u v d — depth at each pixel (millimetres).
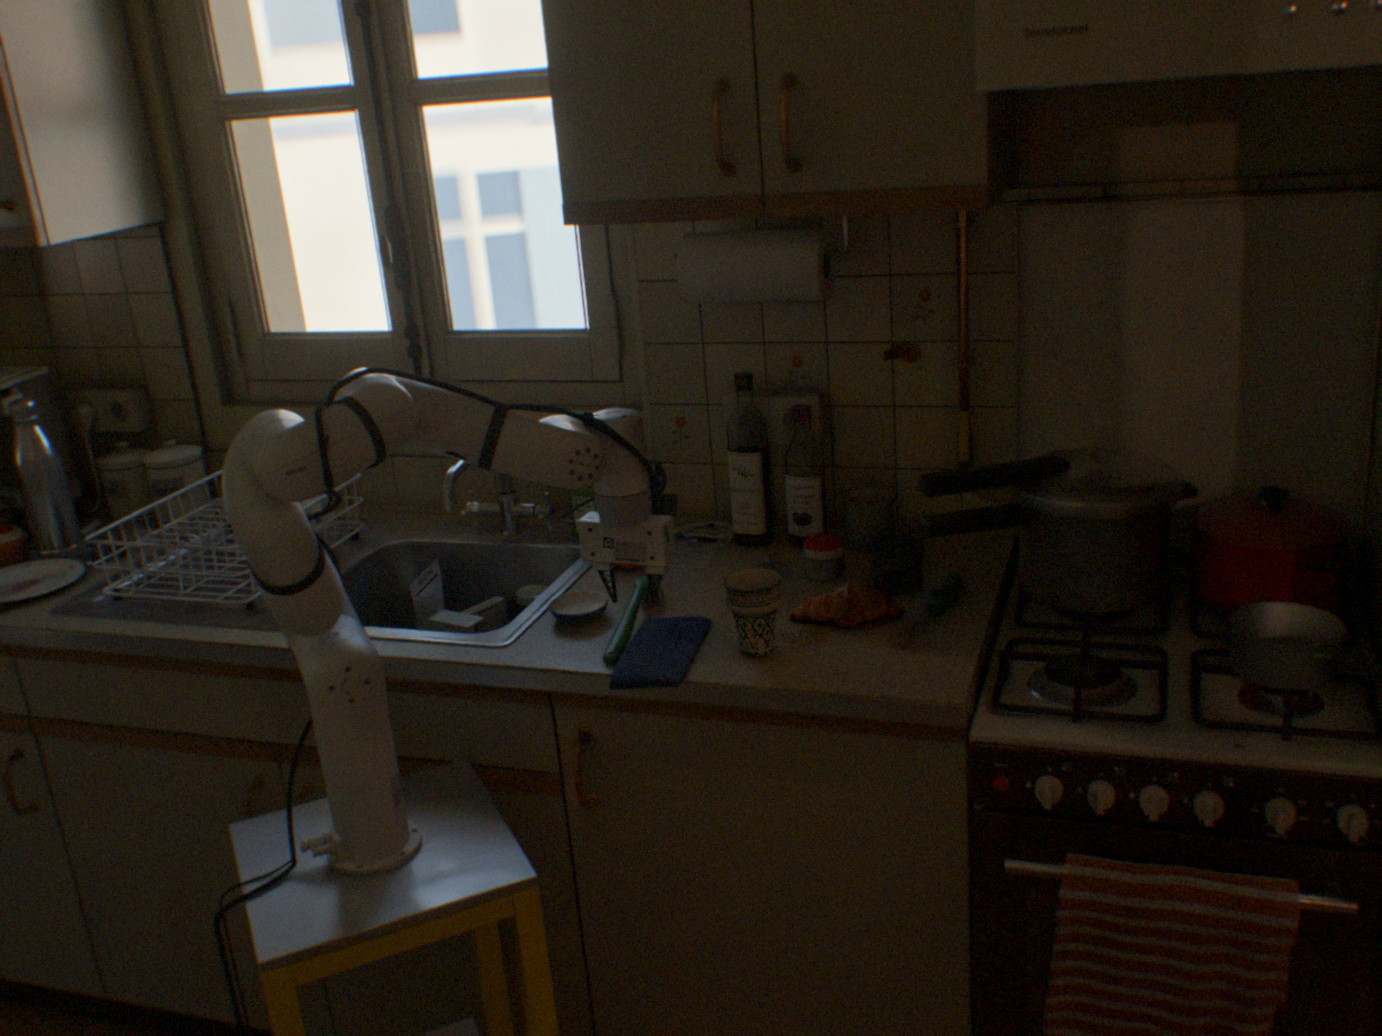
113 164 2429
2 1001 2709
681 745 1887
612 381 2416
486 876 1716
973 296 2111
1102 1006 1671
